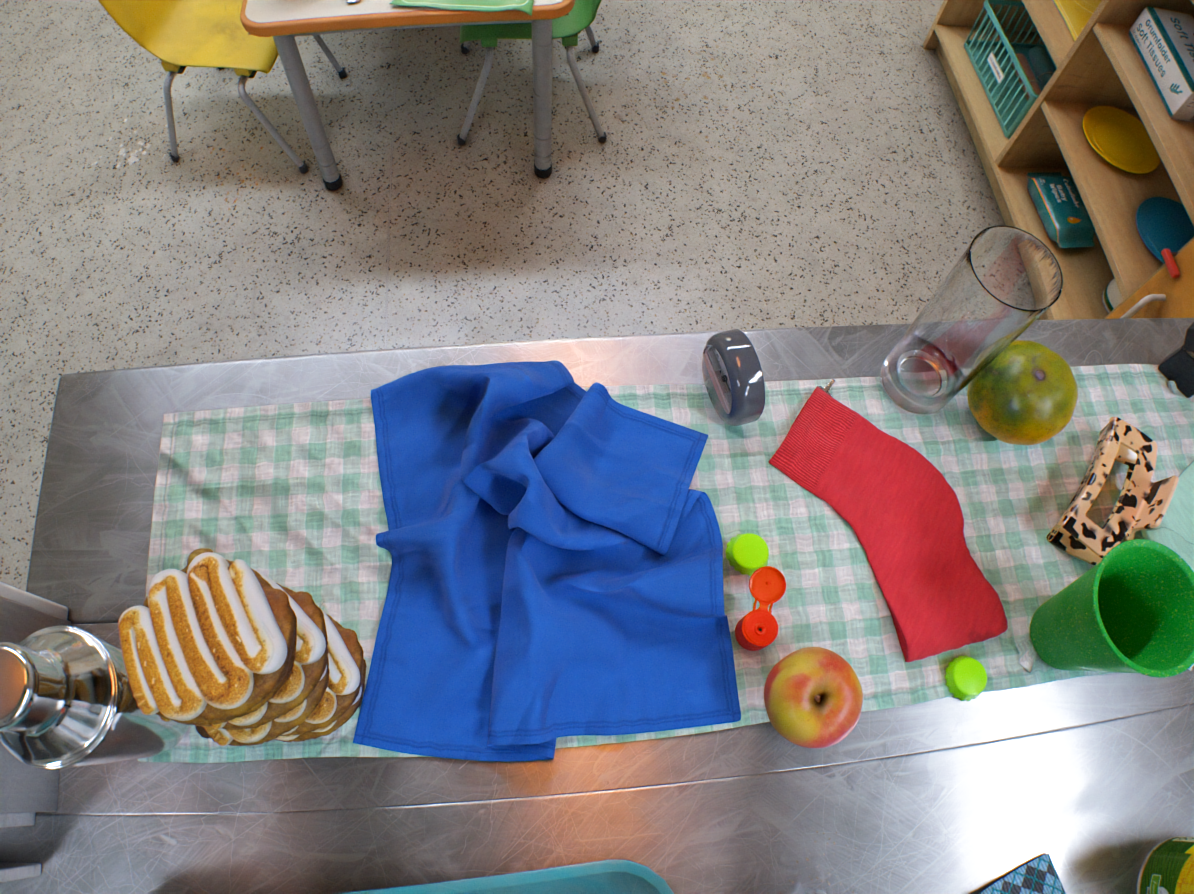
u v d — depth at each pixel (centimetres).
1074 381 54.5
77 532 53.1
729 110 190.7
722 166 183.8
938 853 48.0
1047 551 55.8
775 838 48.1
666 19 202.2
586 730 49.6
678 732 50.2
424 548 51.4
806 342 61.4
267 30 129.2
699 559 52.2
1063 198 168.9
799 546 55.1
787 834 48.2
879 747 50.4
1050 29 153.6
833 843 48.1
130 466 55.1
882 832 48.4
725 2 206.2
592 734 49.5
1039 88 183.8
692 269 172.5
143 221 171.5
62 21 196.4
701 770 49.5
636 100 190.4
